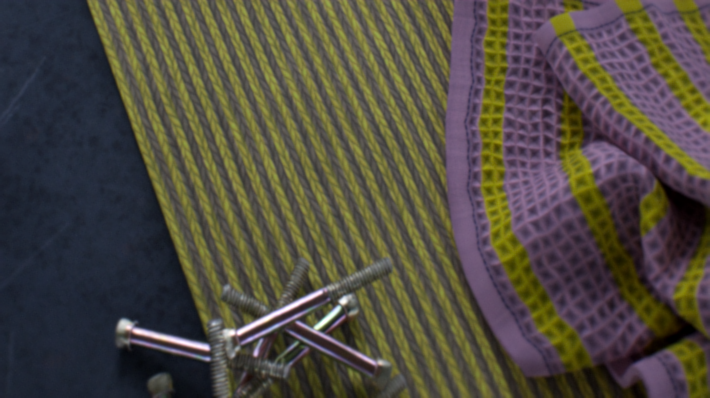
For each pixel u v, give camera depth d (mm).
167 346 393
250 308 392
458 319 417
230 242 422
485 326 417
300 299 390
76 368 398
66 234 421
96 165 435
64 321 406
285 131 446
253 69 457
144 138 438
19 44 456
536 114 458
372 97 457
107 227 424
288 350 395
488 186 440
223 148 439
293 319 387
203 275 415
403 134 451
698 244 411
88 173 433
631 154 425
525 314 412
